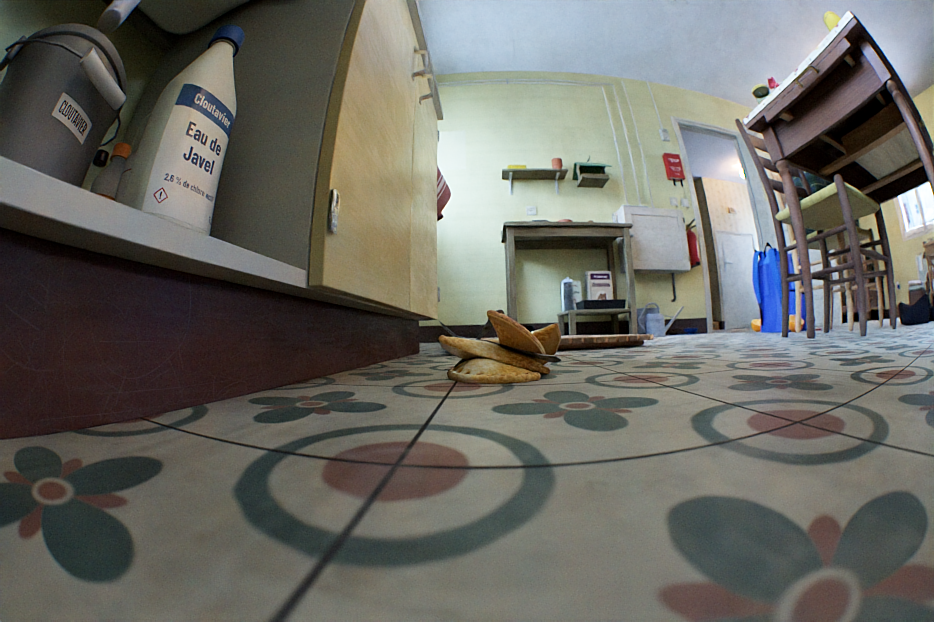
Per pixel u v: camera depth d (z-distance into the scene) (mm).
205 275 195
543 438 146
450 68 2454
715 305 4140
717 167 3749
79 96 74
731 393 189
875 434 50
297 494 86
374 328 587
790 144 568
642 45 1932
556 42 2081
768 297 1335
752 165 2149
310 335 360
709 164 3717
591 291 2184
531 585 50
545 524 73
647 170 2333
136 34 232
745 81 1916
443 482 102
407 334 833
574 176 2327
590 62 2273
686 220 2284
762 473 72
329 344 408
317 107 298
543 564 57
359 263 375
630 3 1508
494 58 2327
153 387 145
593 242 2290
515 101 2456
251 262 206
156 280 151
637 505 76
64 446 56
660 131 2324
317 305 379
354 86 325
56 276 70
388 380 364
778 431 101
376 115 411
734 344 688
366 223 396
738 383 218
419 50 614
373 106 396
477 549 64
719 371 294
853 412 82
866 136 302
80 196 65
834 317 1392
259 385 260
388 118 468
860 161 417
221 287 216
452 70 2482
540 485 97
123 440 92
